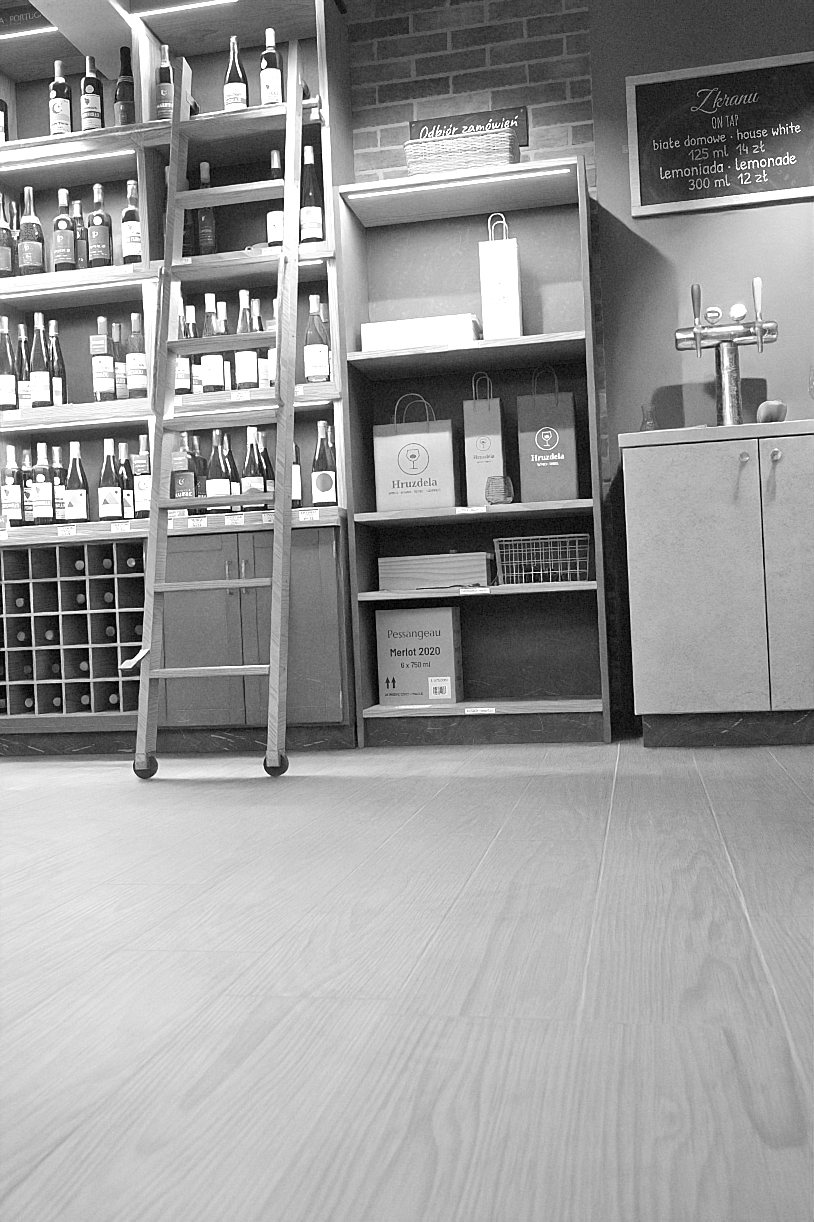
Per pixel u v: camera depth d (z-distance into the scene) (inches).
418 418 155.35
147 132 149.88
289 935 59.93
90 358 165.08
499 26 153.10
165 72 151.07
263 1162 34.99
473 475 146.98
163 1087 41.00
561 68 151.39
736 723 128.89
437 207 150.28
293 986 51.59
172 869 77.34
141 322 163.44
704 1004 46.91
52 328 159.48
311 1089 40.24
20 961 57.43
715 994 48.04
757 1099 37.81
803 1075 39.53
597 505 137.00
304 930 60.76
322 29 144.94
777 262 146.15
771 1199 31.50
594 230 150.63
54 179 162.74
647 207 148.65
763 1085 38.87
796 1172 32.91
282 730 121.30
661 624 127.85
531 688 152.37
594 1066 41.12
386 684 148.18
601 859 74.45
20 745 152.20
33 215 155.30
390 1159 34.81
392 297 156.02
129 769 132.31
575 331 137.49
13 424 152.78
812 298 145.30
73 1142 36.94
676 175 148.33
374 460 149.03
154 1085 41.21
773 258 146.25
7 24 153.00
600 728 138.19
